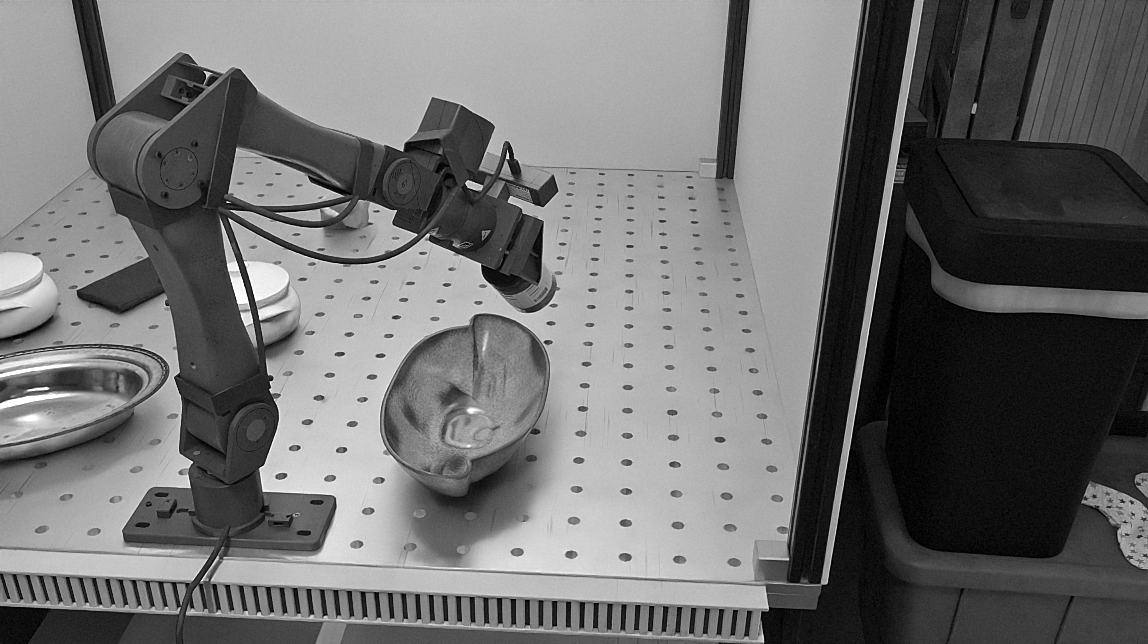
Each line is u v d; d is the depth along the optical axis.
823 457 0.938
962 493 1.697
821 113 1.084
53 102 1.776
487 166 1.231
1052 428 1.620
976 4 1.985
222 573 1.004
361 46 1.860
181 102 0.894
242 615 1.013
